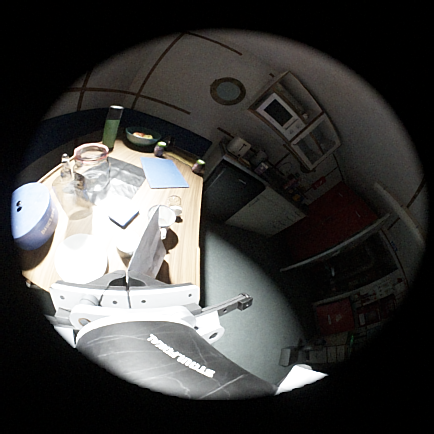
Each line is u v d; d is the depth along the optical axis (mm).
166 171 591
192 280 333
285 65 354
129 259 264
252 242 1861
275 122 774
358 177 1169
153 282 79
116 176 384
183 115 948
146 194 436
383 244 1122
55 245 130
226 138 1212
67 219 187
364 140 523
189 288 64
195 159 914
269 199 1342
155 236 218
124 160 462
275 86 560
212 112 953
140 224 350
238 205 1340
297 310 1351
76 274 139
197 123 1046
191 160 833
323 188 1908
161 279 283
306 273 2304
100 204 288
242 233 1863
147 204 412
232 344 650
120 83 375
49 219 120
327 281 2404
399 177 325
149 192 451
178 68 475
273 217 1648
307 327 1153
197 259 378
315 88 448
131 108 736
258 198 1321
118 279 67
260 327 905
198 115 969
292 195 1715
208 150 1339
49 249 111
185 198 557
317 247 1803
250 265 1509
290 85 553
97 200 284
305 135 867
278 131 829
